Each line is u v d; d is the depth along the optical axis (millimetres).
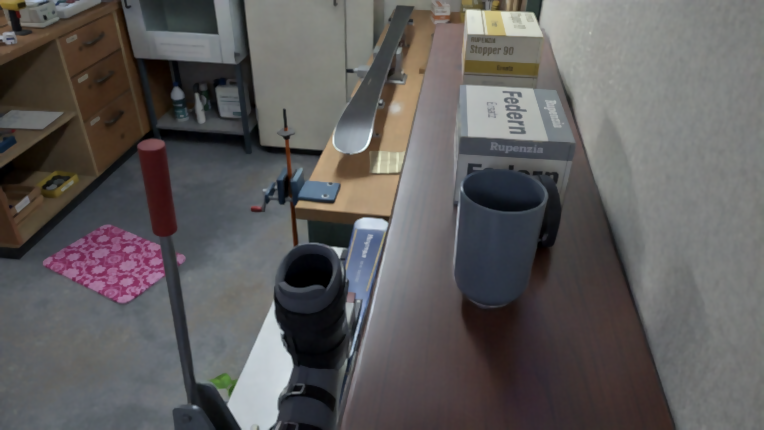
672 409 423
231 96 3782
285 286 816
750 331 328
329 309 853
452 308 503
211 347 2381
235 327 2479
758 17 351
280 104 3573
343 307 924
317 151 3789
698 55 435
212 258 2875
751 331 327
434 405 418
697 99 429
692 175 426
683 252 429
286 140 1649
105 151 3372
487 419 408
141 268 2776
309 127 3632
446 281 533
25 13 2835
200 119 3792
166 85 4005
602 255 570
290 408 936
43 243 2959
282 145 3733
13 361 2304
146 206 3262
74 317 2516
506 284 472
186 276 2757
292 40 3336
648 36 556
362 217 1661
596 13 785
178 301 773
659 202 487
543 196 461
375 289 523
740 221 350
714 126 397
